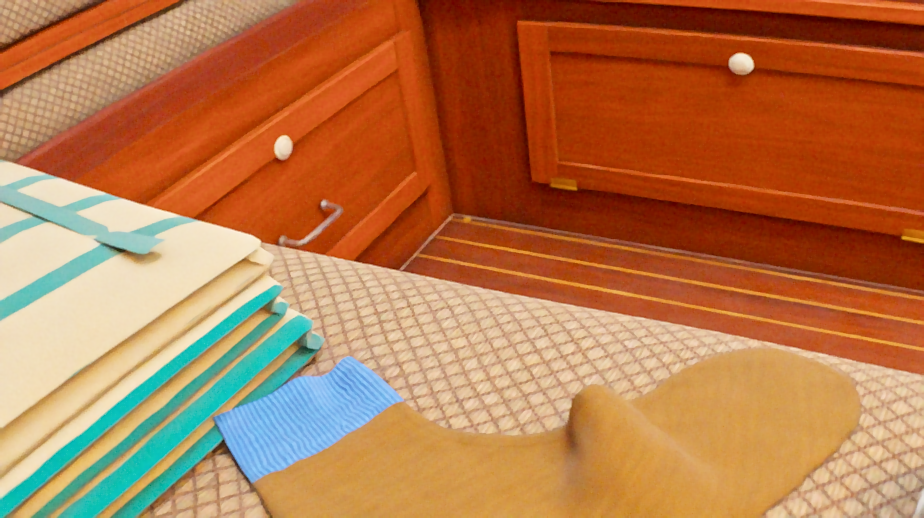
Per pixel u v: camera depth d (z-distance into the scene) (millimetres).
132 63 905
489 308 425
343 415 362
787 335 1238
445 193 1570
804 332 1240
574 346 392
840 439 324
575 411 324
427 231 1538
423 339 407
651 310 1319
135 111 893
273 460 343
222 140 1024
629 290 1367
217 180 1007
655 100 1275
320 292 448
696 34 1178
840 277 1337
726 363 369
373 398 364
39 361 290
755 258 1386
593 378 371
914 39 1064
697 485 304
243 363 362
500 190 1531
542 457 332
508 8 1297
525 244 1506
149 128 916
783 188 1272
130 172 905
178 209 958
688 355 380
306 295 447
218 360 351
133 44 906
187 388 339
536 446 337
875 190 1207
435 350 399
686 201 1357
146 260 338
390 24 1296
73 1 839
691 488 302
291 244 1133
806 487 308
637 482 301
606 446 308
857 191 1221
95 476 307
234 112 1032
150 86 907
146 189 930
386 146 1336
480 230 1559
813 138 1201
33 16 798
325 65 1174
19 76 791
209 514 327
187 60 976
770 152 1245
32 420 287
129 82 905
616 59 1260
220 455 354
